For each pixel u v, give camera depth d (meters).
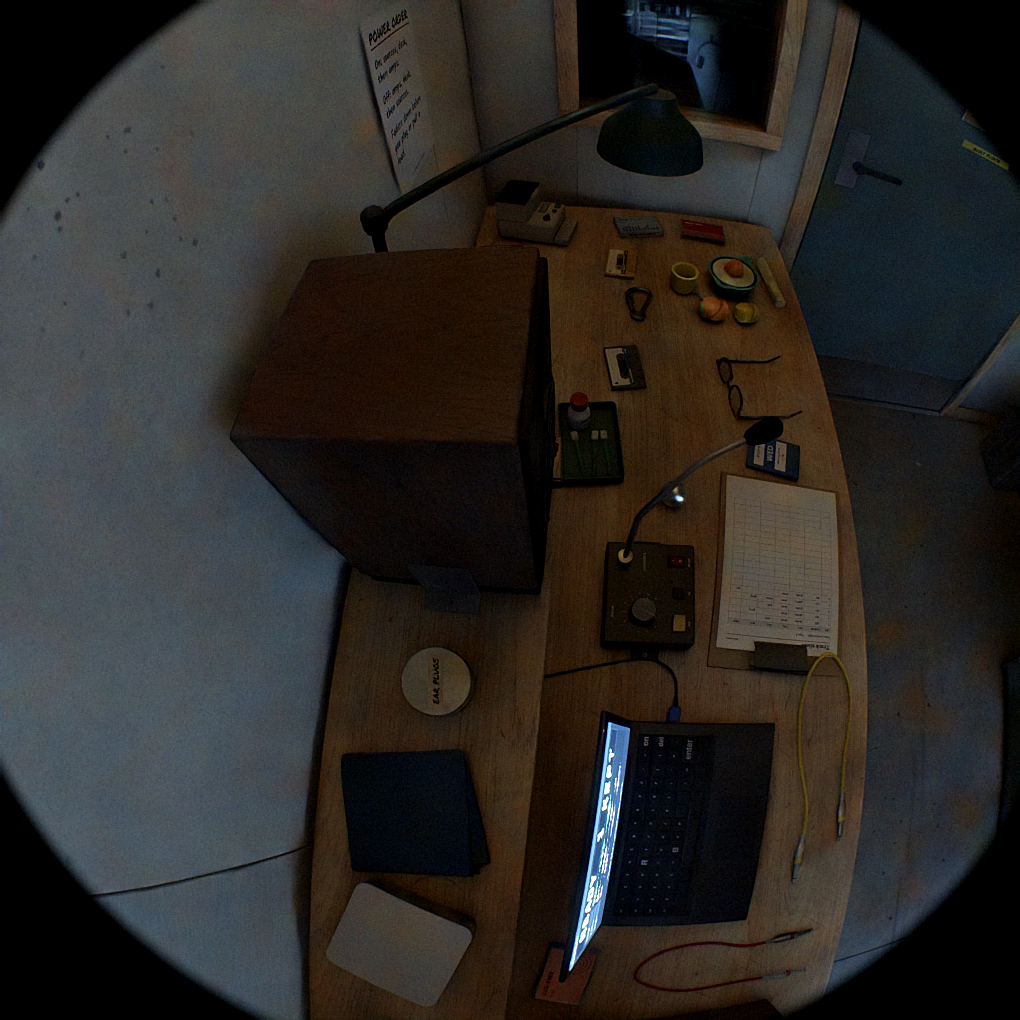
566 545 0.814
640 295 1.045
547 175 1.169
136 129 0.189
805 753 0.634
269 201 0.360
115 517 0.243
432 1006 0.354
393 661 0.549
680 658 0.723
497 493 0.348
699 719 0.679
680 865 0.567
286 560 0.463
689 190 1.148
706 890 0.543
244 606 0.390
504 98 0.968
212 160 0.272
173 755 0.277
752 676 0.699
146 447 0.269
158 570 0.284
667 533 0.810
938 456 1.655
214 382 0.336
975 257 1.026
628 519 0.826
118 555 0.246
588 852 0.425
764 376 0.935
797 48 0.691
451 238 0.966
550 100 0.965
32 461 0.175
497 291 0.349
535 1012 0.475
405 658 0.550
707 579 0.772
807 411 0.895
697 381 0.936
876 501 1.598
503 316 0.337
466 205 1.053
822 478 0.832
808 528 0.789
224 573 0.363
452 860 0.438
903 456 1.668
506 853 0.448
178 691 0.295
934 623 1.375
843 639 0.705
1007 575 1.397
